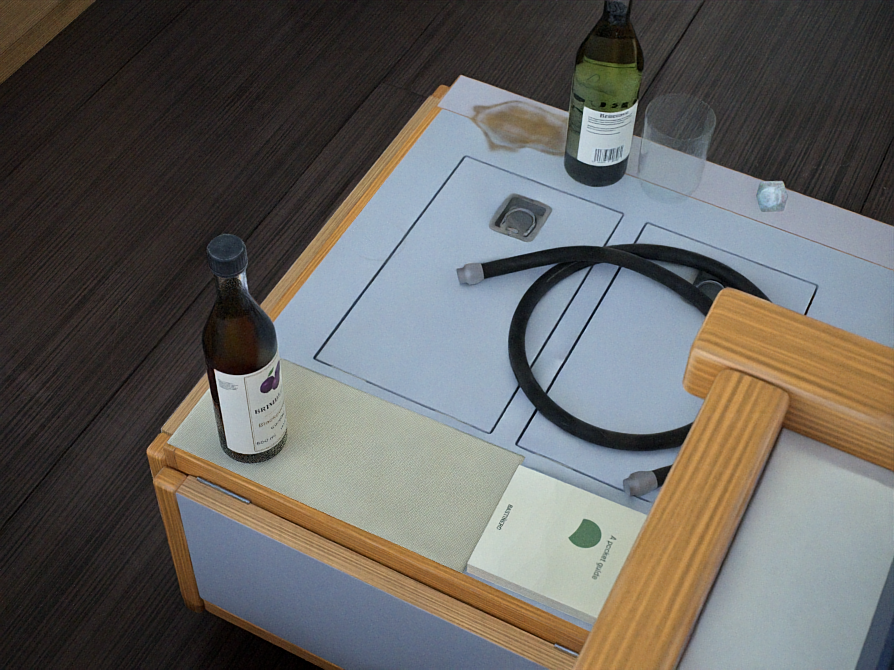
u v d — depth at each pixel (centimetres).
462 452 131.9
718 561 53.7
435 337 141.3
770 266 149.0
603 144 150.6
